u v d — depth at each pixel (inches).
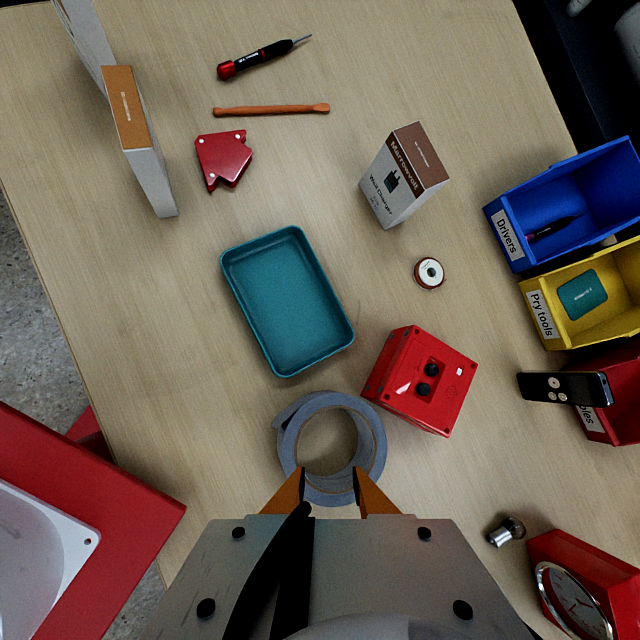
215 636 3.95
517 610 15.22
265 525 6.18
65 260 12.43
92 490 10.57
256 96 15.31
